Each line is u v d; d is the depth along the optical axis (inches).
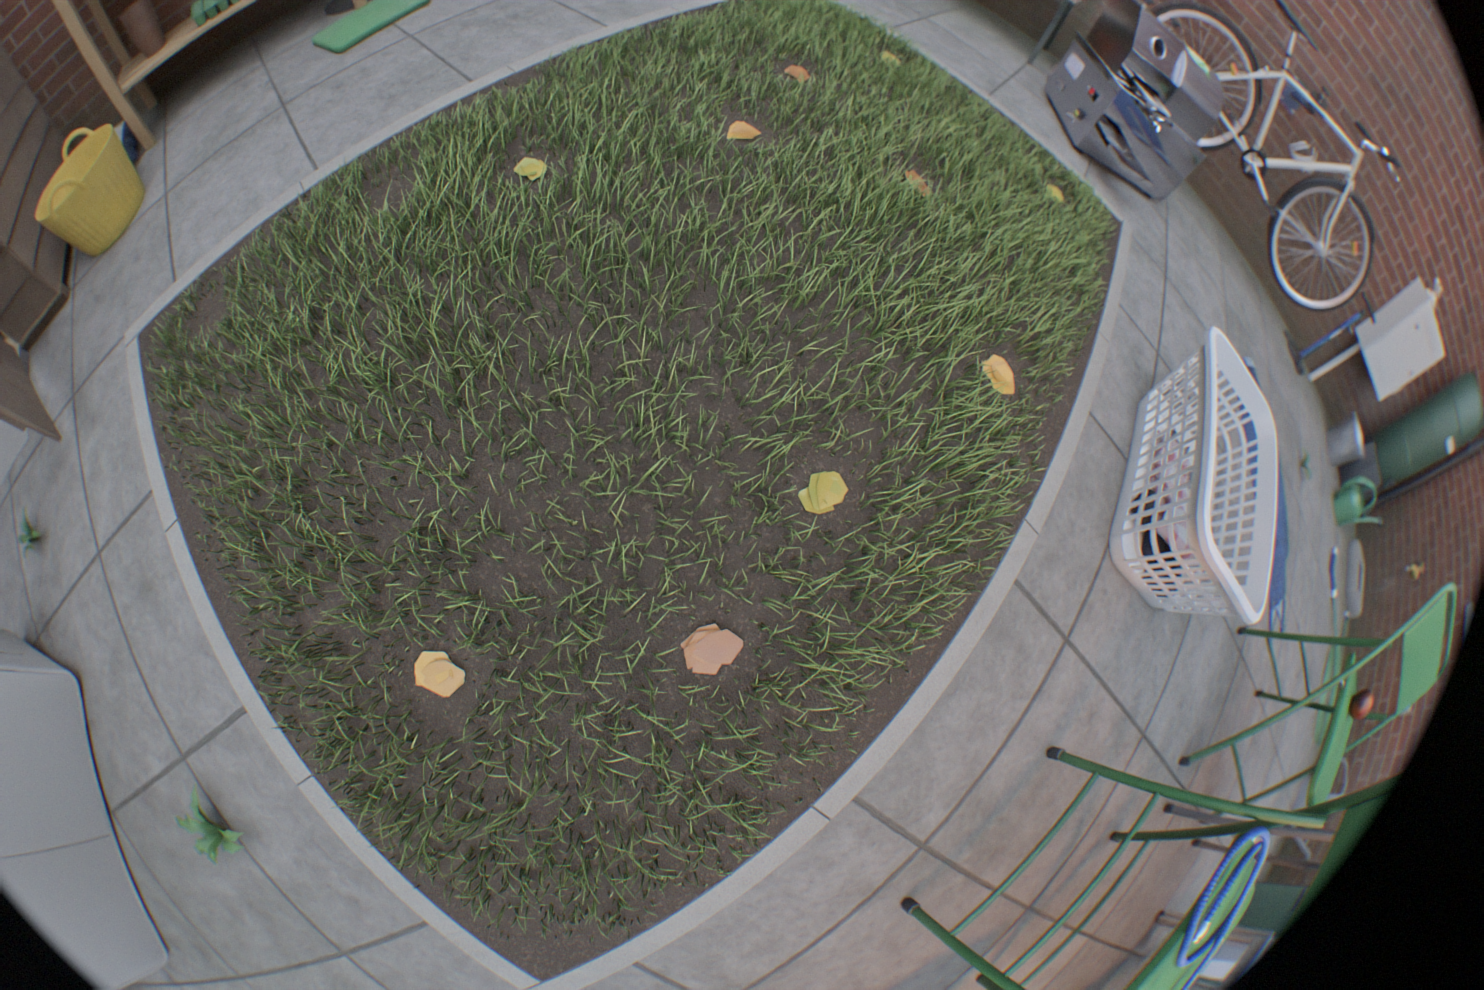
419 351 28.12
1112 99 39.99
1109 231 42.53
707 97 40.60
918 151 41.73
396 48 45.20
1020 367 32.28
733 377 29.96
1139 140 42.21
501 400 26.10
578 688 21.47
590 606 22.97
